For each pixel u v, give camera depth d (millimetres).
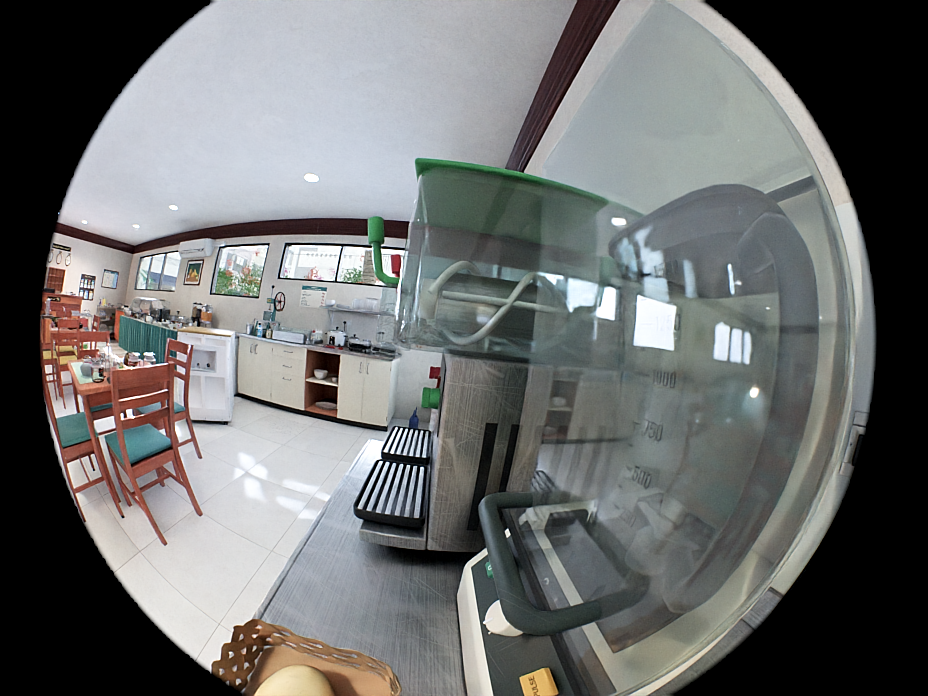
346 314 3307
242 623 248
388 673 70
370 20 497
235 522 816
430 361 3386
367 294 3324
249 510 970
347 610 158
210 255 3103
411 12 480
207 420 1675
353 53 721
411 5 431
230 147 1269
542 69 812
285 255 3280
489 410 282
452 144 1650
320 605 151
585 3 270
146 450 492
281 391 2674
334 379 2840
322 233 3246
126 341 2164
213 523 706
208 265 3103
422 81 1009
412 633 145
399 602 191
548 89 920
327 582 193
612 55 380
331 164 1902
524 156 1526
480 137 1532
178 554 341
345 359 2729
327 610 148
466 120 1361
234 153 1376
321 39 550
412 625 157
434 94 1124
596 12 282
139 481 509
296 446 1971
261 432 1999
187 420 1099
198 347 1624
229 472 1216
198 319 2939
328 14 379
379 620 155
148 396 529
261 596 454
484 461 281
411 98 1160
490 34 626
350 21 474
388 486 373
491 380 282
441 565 271
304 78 825
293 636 76
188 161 1163
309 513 1177
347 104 1161
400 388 3363
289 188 2259
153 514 414
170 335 2328
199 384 1632
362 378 2744
